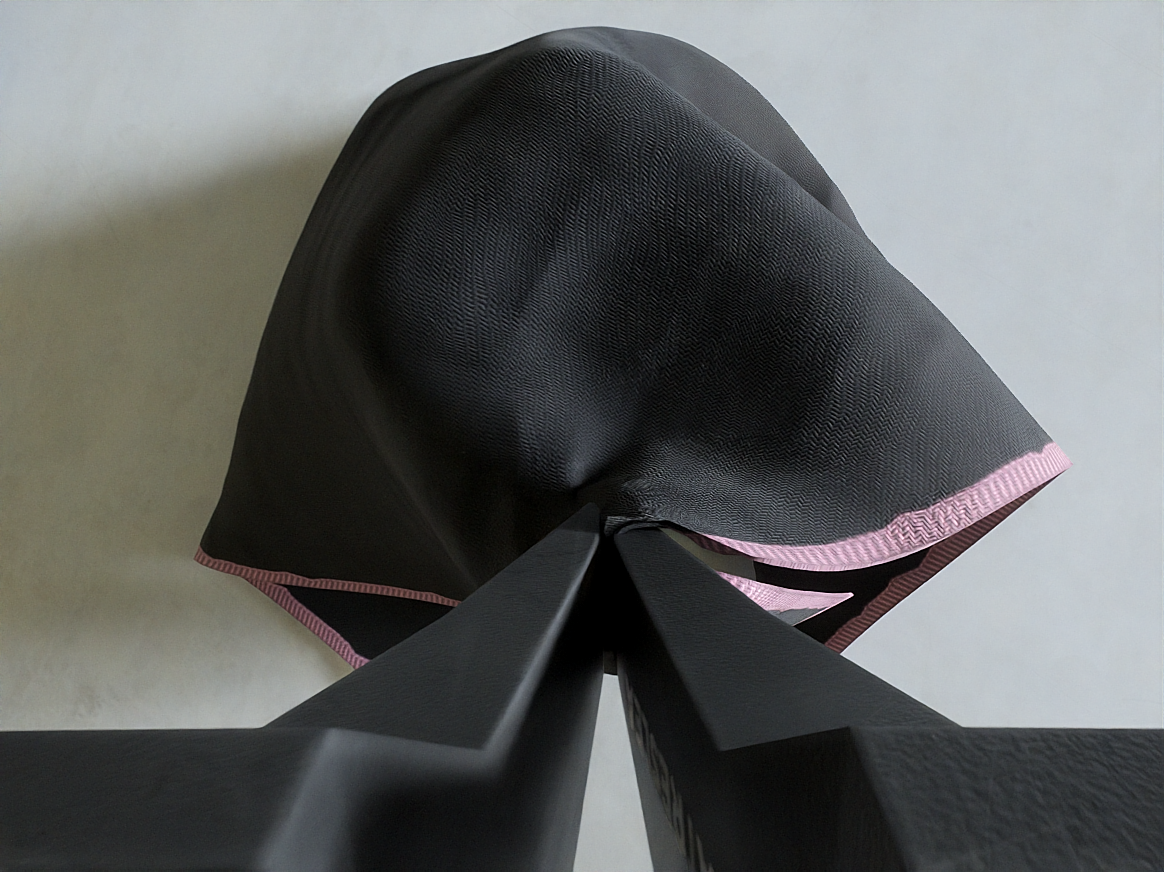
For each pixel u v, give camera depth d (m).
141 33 0.266
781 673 0.057
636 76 0.128
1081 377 0.207
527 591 0.074
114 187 0.259
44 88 0.268
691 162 0.123
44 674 0.238
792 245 0.120
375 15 0.254
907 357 0.115
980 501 0.105
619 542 0.087
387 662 0.061
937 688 0.202
